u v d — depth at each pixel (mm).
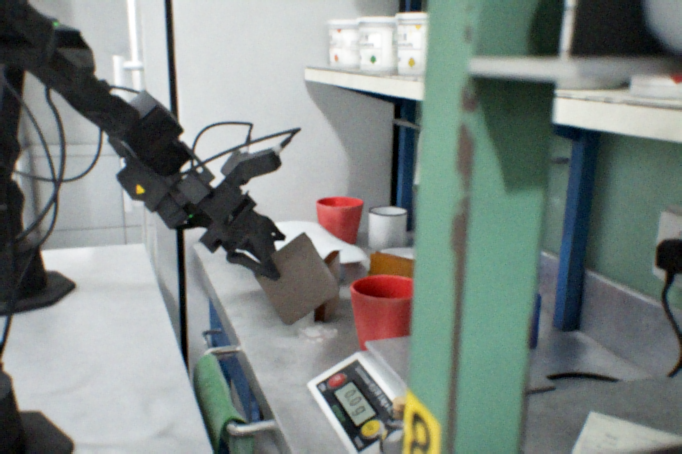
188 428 745
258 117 1573
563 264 1082
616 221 1034
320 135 1631
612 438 608
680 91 593
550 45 158
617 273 1039
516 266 171
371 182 1705
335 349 1017
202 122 1535
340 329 1089
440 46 165
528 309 176
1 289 1067
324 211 1513
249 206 960
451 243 166
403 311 960
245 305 1182
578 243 1063
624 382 711
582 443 599
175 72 1511
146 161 855
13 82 1022
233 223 882
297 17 1545
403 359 851
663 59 146
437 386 179
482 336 173
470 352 173
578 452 586
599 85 745
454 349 172
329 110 1623
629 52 163
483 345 174
